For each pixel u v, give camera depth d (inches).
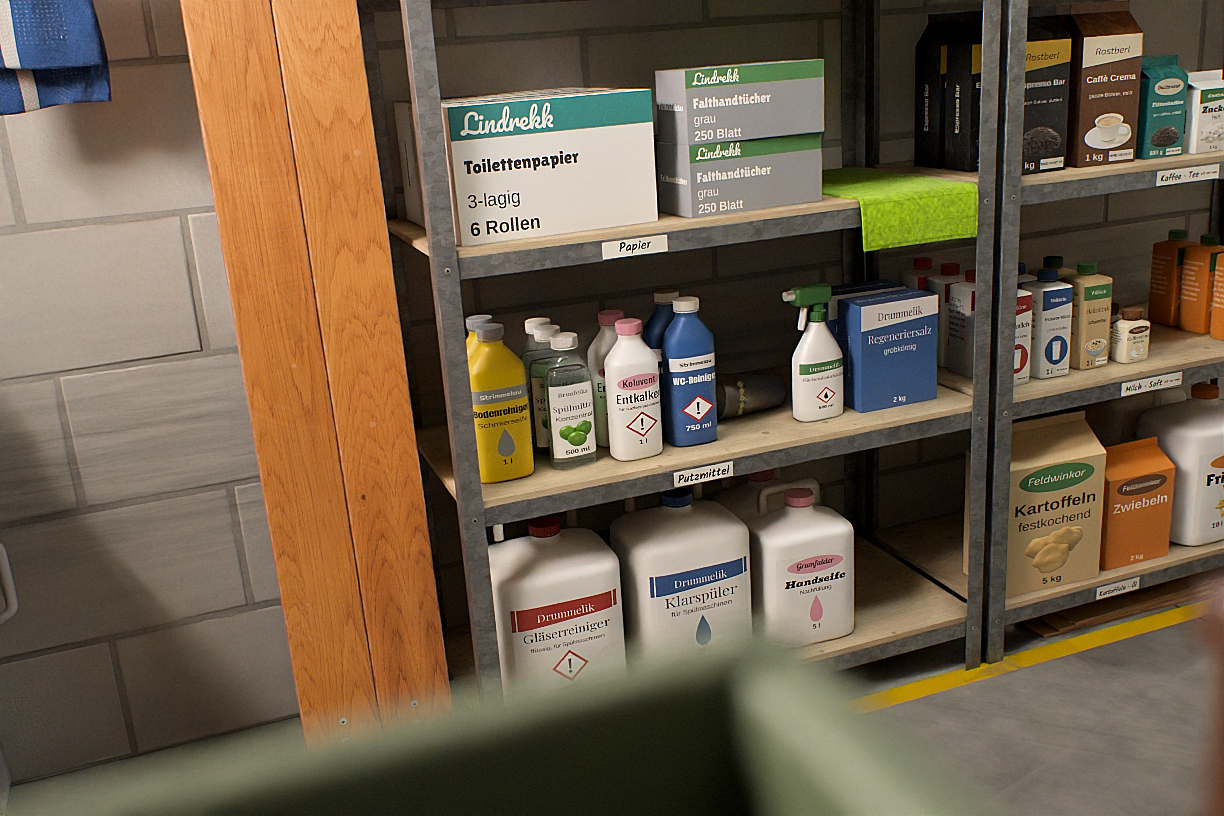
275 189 69.47
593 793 4.25
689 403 79.55
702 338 78.72
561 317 91.00
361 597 75.92
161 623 86.06
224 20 66.87
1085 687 88.19
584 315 91.65
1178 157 87.81
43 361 78.60
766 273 96.47
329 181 70.46
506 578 77.98
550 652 79.48
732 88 73.46
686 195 74.73
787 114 75.32
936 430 84.64
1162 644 93.38
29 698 84.03
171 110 77.51
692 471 78.22
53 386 79.27
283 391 71.72
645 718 4.24
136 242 78.75
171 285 80.24
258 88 68.14
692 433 80.24
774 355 98.70
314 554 74.19
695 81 72.43
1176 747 80.33
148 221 78.69
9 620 82.13
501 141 69.26
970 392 88.85
